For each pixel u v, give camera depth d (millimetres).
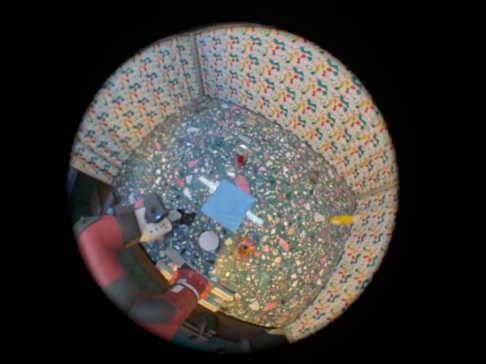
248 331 734
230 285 417
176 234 491
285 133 696
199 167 601
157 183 571
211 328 591
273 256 465
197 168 599
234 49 304
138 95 382
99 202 908
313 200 551
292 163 619
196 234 496
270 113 677
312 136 604
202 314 858
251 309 358
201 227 507
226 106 781
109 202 988
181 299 200
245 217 525
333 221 473
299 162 624
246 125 705
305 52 143
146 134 678
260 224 515
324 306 223
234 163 609
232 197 552
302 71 264
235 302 379
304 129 599
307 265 436
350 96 177
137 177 582
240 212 531
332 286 308
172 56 298
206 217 523
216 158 618
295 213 530
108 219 118
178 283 299
